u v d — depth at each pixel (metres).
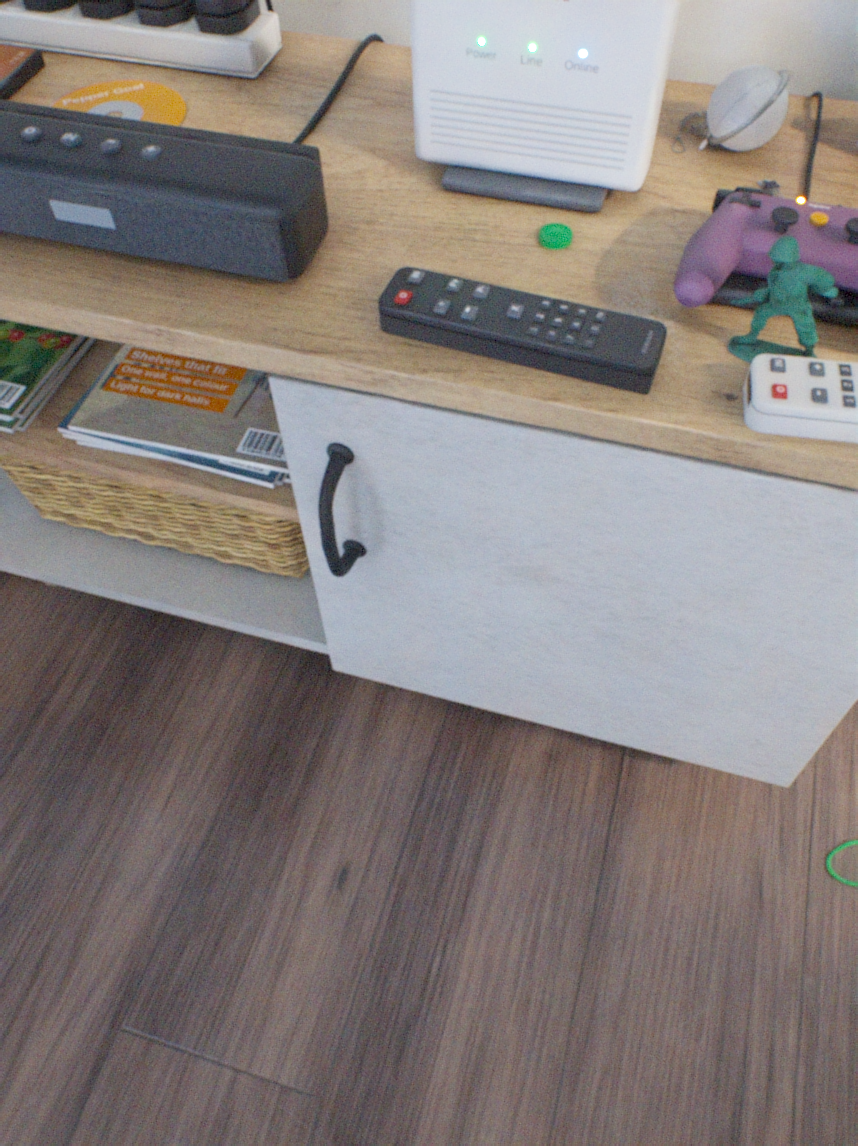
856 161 0.683
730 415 0.530
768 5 0.760
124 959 0.835
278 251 0.575
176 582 0.961
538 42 0.577
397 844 0.893
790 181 0.669
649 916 0.849
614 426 0.539
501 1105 0.762
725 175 0.675
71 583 0.971
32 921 0.856
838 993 0.808
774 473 0.538
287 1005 0.810
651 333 0.542
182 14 0.764
